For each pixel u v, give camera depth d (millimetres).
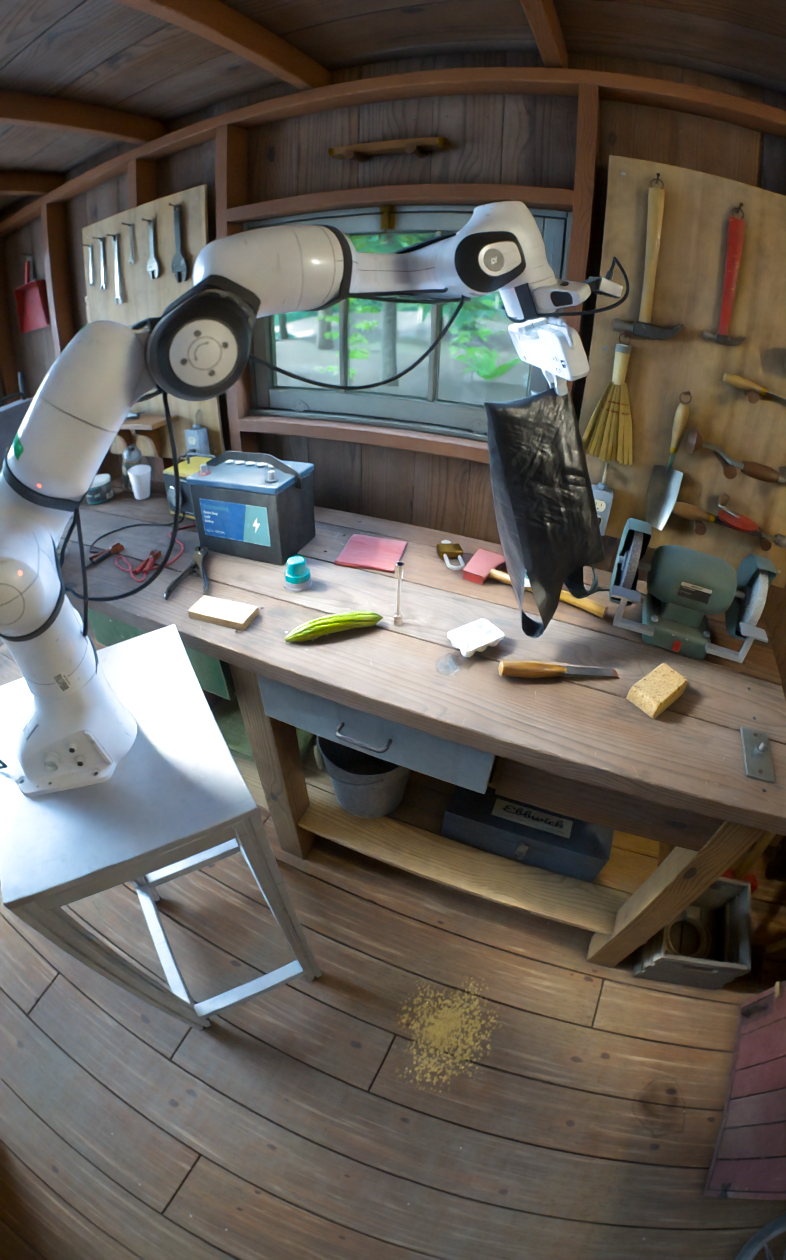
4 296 1505
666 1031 1031
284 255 430
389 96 734
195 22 393
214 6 387
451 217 909
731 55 370
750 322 735
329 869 1492
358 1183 745
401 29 543
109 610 1063
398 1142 842
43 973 1076
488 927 1345
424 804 1455
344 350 1222
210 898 1377
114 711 670
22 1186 523
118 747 672
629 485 1061
